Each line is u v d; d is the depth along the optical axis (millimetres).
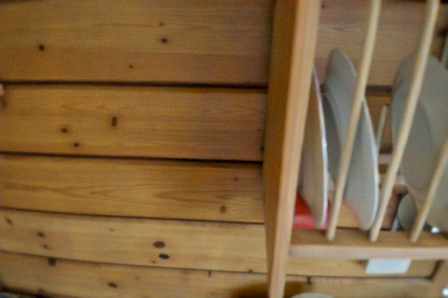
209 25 454
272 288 356
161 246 668
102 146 564
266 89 500
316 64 468
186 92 505
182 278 710
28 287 784
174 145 552
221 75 487
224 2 438
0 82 538
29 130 560
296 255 346
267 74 481
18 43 485
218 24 452
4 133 567
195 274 701
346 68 307
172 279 714
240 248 654
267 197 428
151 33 465
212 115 520
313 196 322
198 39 464
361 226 351
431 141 314
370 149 275
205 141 544
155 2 445
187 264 688
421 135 340
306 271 671
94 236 670
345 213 592
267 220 416
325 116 392
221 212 613
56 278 751
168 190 598
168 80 497
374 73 468
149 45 474
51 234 679
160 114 526
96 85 519
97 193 614
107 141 558
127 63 489
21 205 647
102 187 606
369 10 239
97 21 462
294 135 266
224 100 506
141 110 525
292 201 298
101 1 449
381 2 422
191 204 609
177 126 534
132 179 592
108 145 562
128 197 613
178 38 466
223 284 709
